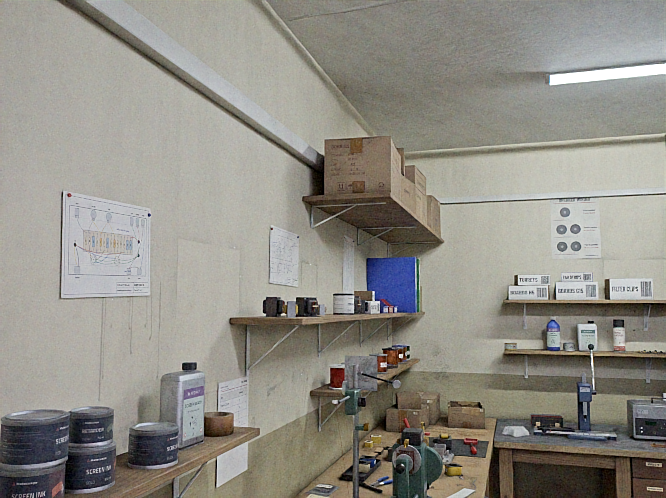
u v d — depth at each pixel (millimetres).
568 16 2312
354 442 2112
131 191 1403
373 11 2279
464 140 4048
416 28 2417
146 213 1452
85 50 1262
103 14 1263
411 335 4228
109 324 1316
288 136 2275
